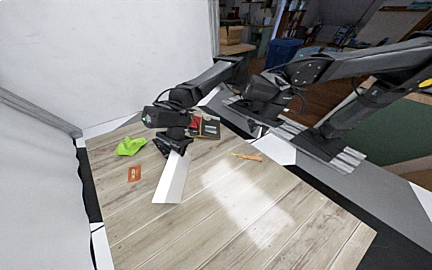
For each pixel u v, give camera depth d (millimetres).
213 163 575
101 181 527
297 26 3864
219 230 406
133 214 442
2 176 328
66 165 532
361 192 478
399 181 504
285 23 3497
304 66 246
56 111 620
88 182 526
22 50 446
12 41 423
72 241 354
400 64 242
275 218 426
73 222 389
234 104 827
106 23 502
